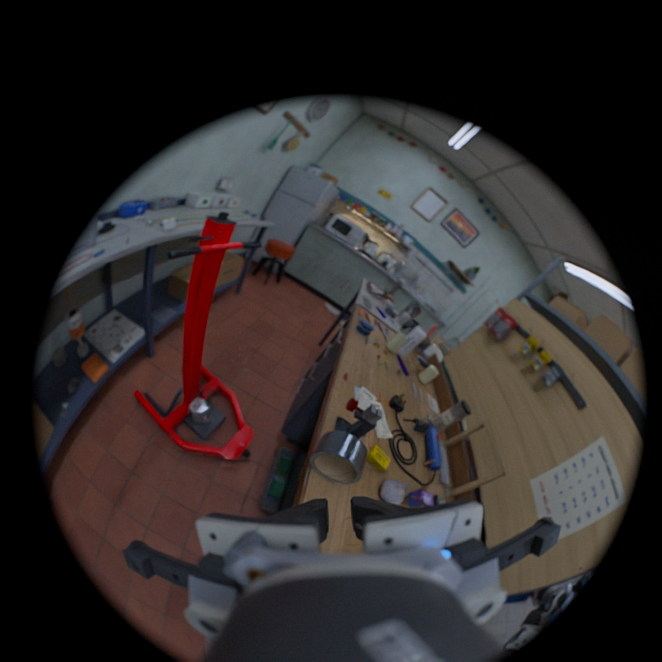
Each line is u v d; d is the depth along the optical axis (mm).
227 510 833
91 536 289
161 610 320
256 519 60
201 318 549
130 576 331
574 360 380
